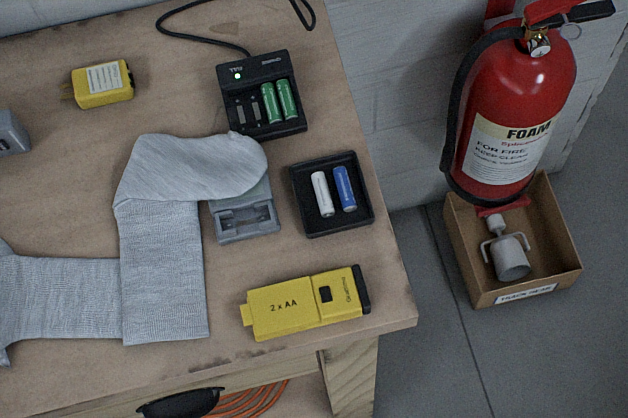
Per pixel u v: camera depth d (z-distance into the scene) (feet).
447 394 5.787
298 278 2.968
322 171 3.192
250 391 5.196
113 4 3.485
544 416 5.707
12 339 2.989
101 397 2.940
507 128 4.118
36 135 3.319
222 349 2.973
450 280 6.076
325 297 2.924
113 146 3.286
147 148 3.187
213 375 3.045
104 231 3.158
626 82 6.581
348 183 3.121
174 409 3.335
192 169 3.131
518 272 6.034
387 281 3.032
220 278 3.068
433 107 4.950
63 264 3.089
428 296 6.041
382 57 4.327
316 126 3.274
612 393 5.742
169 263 3.048
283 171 3.211
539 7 3.646
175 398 3.335
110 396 2.956
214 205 3.088
